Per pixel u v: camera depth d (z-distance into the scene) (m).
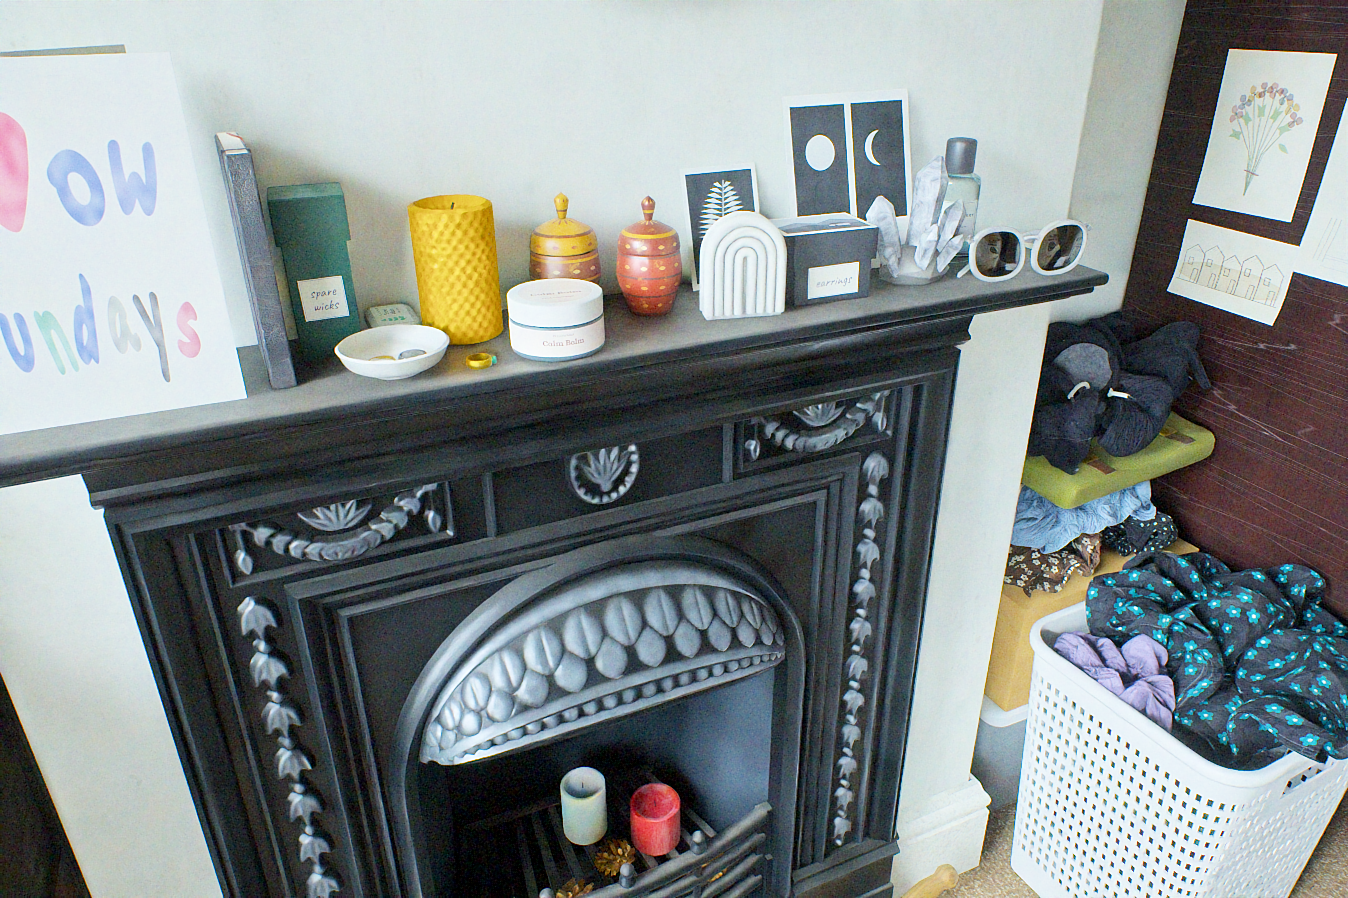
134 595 0.732
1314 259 1.264
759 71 0.819
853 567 1.086
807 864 1.271
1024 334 1.082
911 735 1.300
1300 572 1.303
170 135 0.559
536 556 0.896
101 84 0.537
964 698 1.318
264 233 0.607
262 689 0.832
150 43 0.631
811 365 0.915
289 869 0.921
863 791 1.260
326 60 0.678
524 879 1.399
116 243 0.571
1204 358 1.449
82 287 0.574
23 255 0.555
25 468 0.565
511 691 0.887
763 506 0.988
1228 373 1.418
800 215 0.865
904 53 0.872
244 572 0.781
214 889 0.922
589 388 0.824
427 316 0.724
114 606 0.771
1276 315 1.326
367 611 0.838
